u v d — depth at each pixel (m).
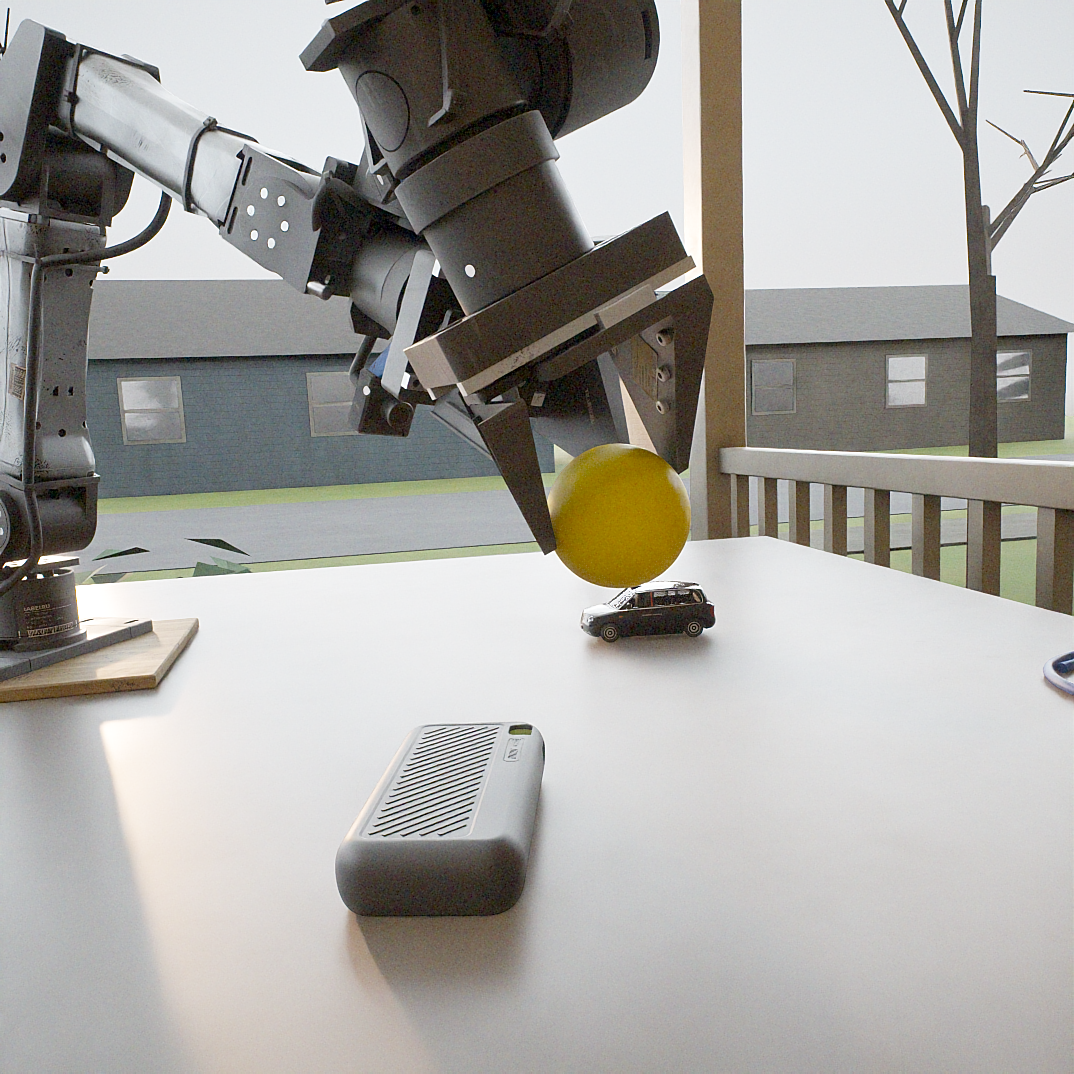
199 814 0.470
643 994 0.310
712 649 0.743
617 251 0.346
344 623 0.902
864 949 0.330
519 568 1.181
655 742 0.541
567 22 0.340
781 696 0.616
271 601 1.034
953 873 0.380
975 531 1.209
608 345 0.344
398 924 0.359
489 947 0.341
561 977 0.321
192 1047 0.295
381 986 0.321
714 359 1.895
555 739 0.553
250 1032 0.301
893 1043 0.283
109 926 0.369
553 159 0.353
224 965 0.338
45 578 0.756
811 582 1.003
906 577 1.008
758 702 0.606
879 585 0.971
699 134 1.840
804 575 1.046
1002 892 0.365
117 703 0.671
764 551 1.230
